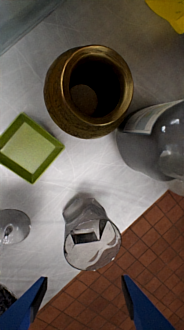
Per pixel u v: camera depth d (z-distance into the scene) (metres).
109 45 0.277
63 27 0.256
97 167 0.318
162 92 0.317
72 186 0.314
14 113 0.265
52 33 0.255
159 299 1.756
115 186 0.336
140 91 0.307
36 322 1.444
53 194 0.308
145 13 0.280
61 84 0.165
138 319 0.089
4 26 0.239
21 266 0.323
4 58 0.247
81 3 0.255
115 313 1.646
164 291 1.748
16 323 0.085
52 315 1.469
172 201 1.522
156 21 0.287
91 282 1.495
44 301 0.353
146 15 0.281
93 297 1.537
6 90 0.256
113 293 1.585
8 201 0.292
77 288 1.472
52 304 1.444
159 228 1.552
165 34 0.296
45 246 0.327
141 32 0.285
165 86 0.316
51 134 0.285
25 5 0.226
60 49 0.262
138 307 0.096
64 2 0.250
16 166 0.273
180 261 1.711
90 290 1.511
